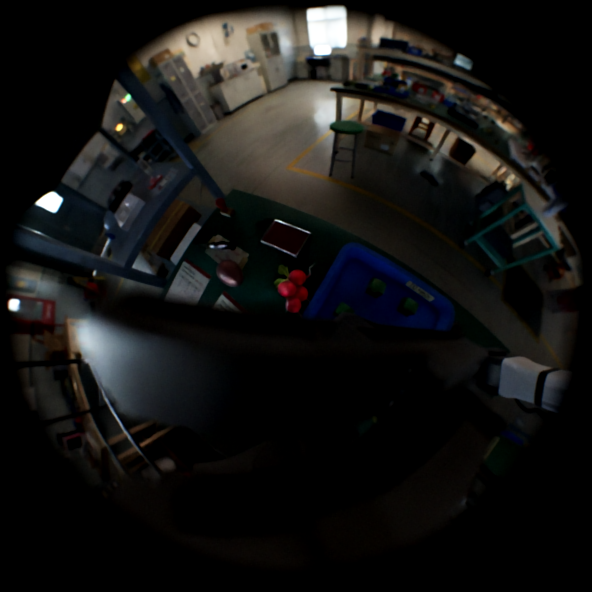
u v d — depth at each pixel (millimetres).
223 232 405
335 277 312
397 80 588
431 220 1040
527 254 709
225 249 372
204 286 377
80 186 994
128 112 866
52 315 730
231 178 1530
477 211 952
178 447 992
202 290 376
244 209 410
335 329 66
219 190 488
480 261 878
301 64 2076
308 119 1654
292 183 1341
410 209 1093
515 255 766
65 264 1310
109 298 1643
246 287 357
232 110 2236
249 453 52
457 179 1060
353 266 323
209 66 1118
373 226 1119
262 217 392
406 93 510
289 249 345
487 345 222
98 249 1953
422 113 514
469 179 1029
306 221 366
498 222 510
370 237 1105
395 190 1153
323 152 1393
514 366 86
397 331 68
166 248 701
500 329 722
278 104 2029
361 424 254
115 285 1652
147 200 371
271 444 59
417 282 266
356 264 323
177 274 406
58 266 1161
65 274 1320
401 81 578
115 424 786
